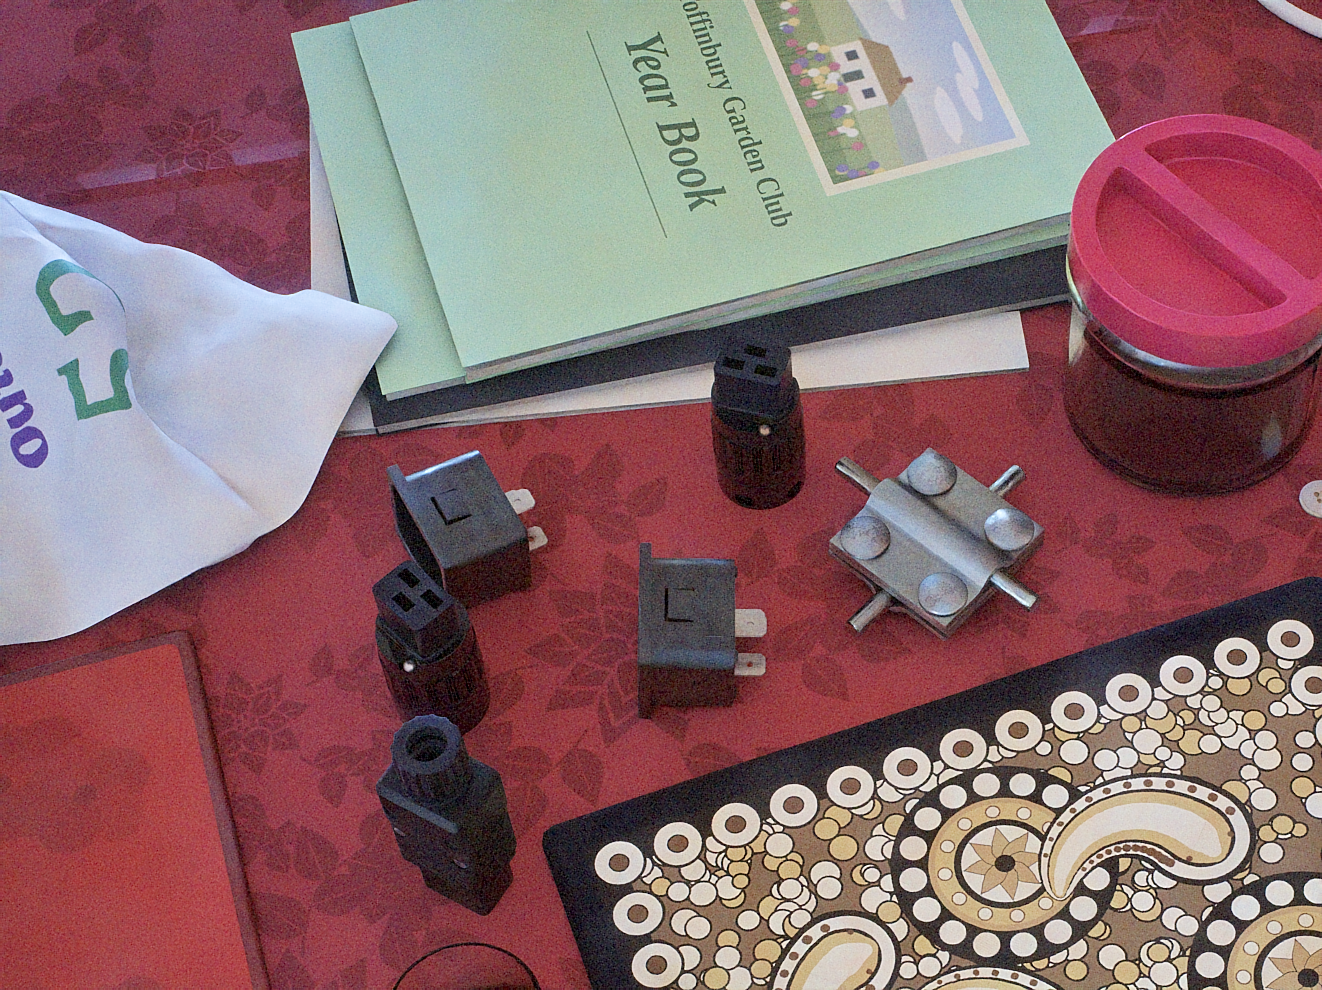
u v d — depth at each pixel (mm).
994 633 1033
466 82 1148
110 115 1164
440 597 953
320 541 1053
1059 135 1133
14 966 954
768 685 1021
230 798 995
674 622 989
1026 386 1093
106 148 1154
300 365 1068
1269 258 985
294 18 1193
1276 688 1017
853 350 1098
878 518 1029
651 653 982
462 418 1079
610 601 1040
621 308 1083
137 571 1027
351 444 1077
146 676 1015
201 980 952
